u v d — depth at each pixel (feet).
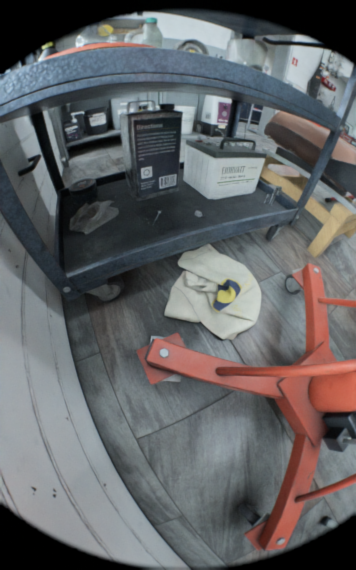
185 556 0.472
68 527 0.231
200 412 1.285
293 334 1.698
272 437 1.157
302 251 2.417
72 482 0.471
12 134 0.874
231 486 0.922
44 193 1.835
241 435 1.180
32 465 0.354
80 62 0.264
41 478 0.342
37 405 0.623
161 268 2.038
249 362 1.533
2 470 0.220
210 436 1.176
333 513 0.563
